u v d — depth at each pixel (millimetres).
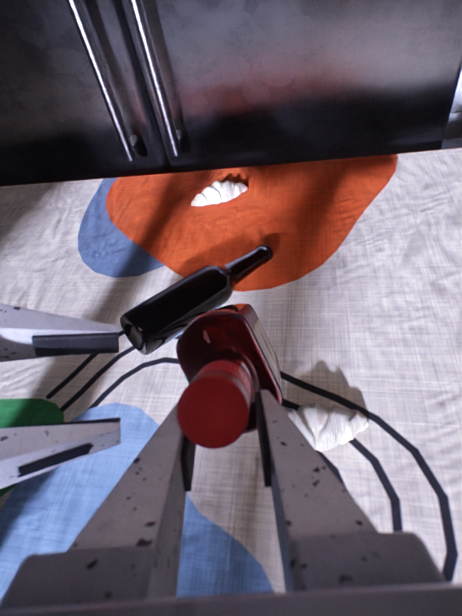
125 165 922
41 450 120
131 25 708
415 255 511
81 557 66
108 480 377
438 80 720
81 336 152
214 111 805
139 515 80
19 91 819
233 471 364
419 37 675
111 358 478
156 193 725
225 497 349
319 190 646
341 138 818
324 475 89
